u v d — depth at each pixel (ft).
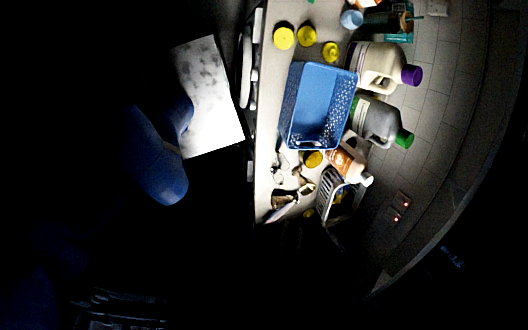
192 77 1.892
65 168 3.031
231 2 3.656
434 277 1.145
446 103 1.629
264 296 0.241
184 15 3.383
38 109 2.042
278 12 1.567
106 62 2.948
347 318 2.885
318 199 2.744
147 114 1.589
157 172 0.946
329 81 2.051
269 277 0.296
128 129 0.801
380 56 1.506
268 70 1.775
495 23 0.860
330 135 2.135
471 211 1.024
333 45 1.872
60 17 1.057
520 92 0.576
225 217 6.229
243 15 3.892
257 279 0.285
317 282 0.325
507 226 0.733
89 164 3.498
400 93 2.290
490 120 1.115
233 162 5.411
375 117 1.883
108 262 3.756
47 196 2.703
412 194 2.064
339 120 1.998
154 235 5.404
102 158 0.716
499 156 0.993
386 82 2.425
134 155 0.830
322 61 1.941
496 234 0.826
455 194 1.331
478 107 1.252
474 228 1.118
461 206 0.919
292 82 1.726
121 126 0.769
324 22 1.761
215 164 5.214
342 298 3.261
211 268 0.255
